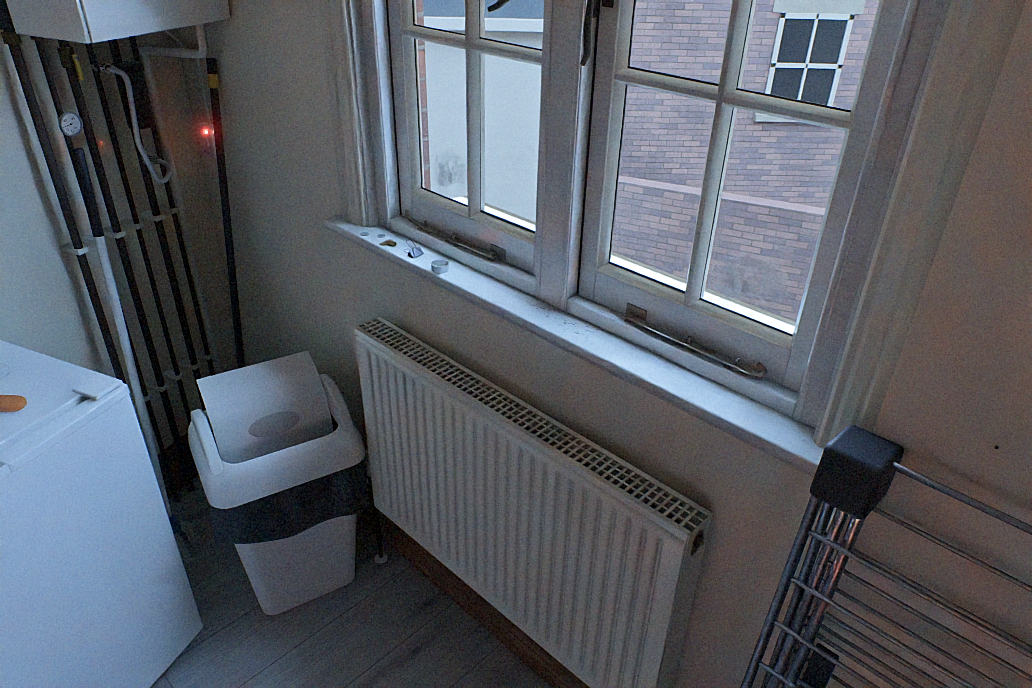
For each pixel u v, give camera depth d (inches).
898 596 39.92
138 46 75.32
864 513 35.12
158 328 88.72
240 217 87.09
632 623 54.92
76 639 62.36
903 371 35.09
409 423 67.73
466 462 63.20
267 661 76.20
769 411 44.99
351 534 80.43
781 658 42.63
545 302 56.26
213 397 71.31
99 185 77.04
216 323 97.56
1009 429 32.68
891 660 41.82
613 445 55.33
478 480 62.81
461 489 65.48
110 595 64.71
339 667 75.82
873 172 35.90
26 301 72.62
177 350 92.33
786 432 43.27
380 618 81.03
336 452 72.24
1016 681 36.92
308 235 76.88
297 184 74.50
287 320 88.56
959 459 34.77
